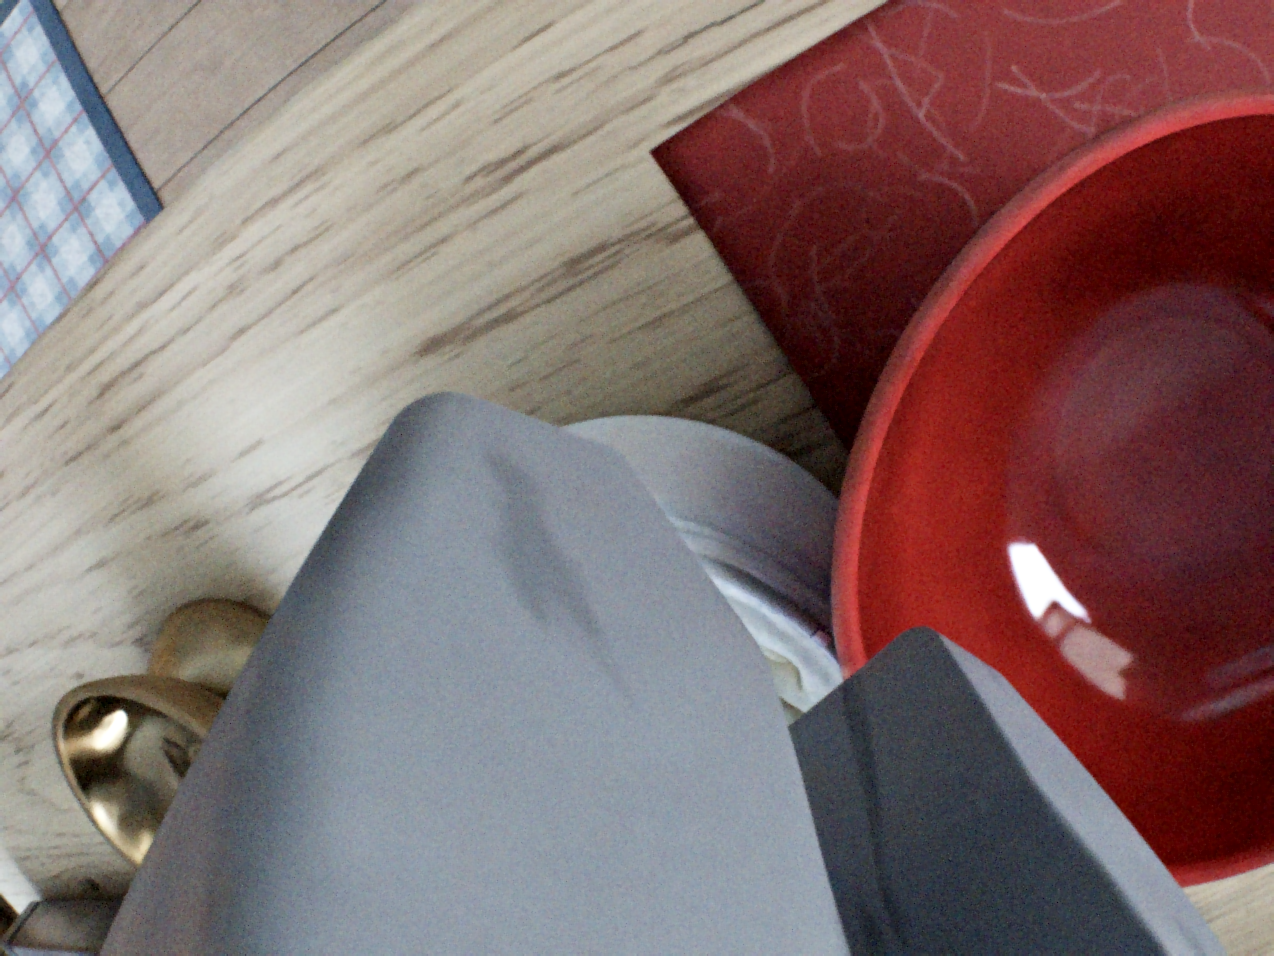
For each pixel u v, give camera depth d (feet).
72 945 0.749
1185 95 0.386
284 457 0.562
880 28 0.407
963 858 0.217
